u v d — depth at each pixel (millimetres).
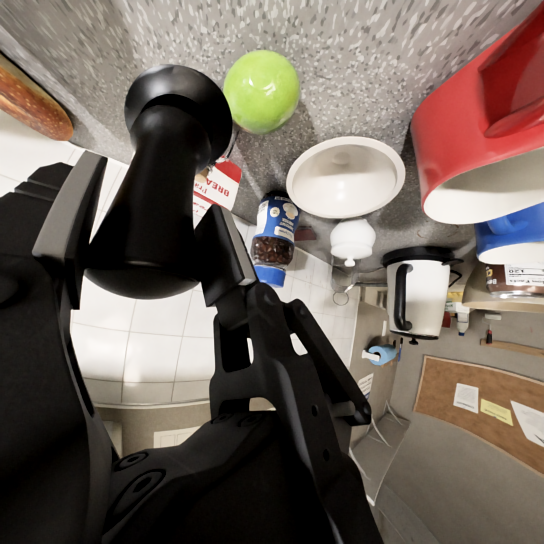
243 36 85
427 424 1110
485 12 70
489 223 118
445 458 948
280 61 77
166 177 52
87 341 221
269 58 75
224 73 115
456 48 76
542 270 176
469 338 1083
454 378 1077
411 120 115
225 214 62
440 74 84
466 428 913
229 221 61
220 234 58
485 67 72
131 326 267
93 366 222
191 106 64
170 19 81
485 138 64
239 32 83
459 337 1152
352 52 84
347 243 289
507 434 814
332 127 153
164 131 56
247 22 78
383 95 107
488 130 63
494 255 154
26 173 163
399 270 338
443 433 998
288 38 84
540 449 767
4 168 155
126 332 262
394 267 402
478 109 69
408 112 113
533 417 781
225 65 107
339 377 55
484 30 73
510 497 805
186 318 328
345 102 125
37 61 114
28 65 119
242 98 90
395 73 89
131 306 269
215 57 100
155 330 292
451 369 1121
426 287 333
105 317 243
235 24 80
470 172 109
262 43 88
